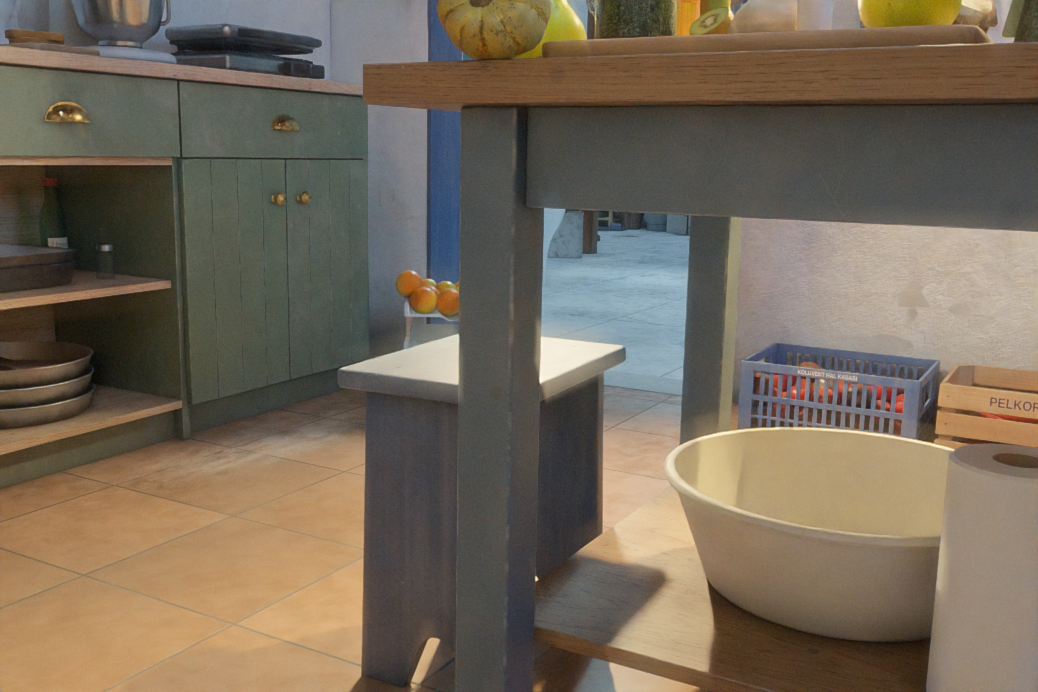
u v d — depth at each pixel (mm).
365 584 1337
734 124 835
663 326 4202
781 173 822
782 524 989
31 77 1981
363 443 2445
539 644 1109
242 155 2480
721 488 1285
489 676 1019
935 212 769
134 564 1713
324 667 1384
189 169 2343
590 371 1335
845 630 1025
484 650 1018
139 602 1571
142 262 2420
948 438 2340
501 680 1013
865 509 1303
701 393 1514
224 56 2577
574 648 1036
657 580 1174
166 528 1877
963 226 761
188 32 2624
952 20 817
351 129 2820
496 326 954
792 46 780
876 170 785
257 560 1739
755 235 2809
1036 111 726
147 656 1405
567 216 6832
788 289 2787
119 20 2261
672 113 859
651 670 996
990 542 847
